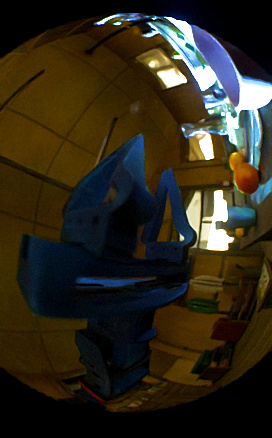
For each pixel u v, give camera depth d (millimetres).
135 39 1073
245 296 1386
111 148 2775
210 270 2281
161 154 3770
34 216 1862
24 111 1390
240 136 297
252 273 1468
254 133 164
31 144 1792
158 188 142
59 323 1374
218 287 1935
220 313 1728
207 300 1943
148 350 82
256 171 202
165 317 2486
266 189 169
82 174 2482
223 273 2011
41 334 1074
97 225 54
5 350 442
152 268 75
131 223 62
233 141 324
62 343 1197
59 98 1653
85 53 1264
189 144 3262
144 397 405
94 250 51
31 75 1018
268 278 483
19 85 1005
